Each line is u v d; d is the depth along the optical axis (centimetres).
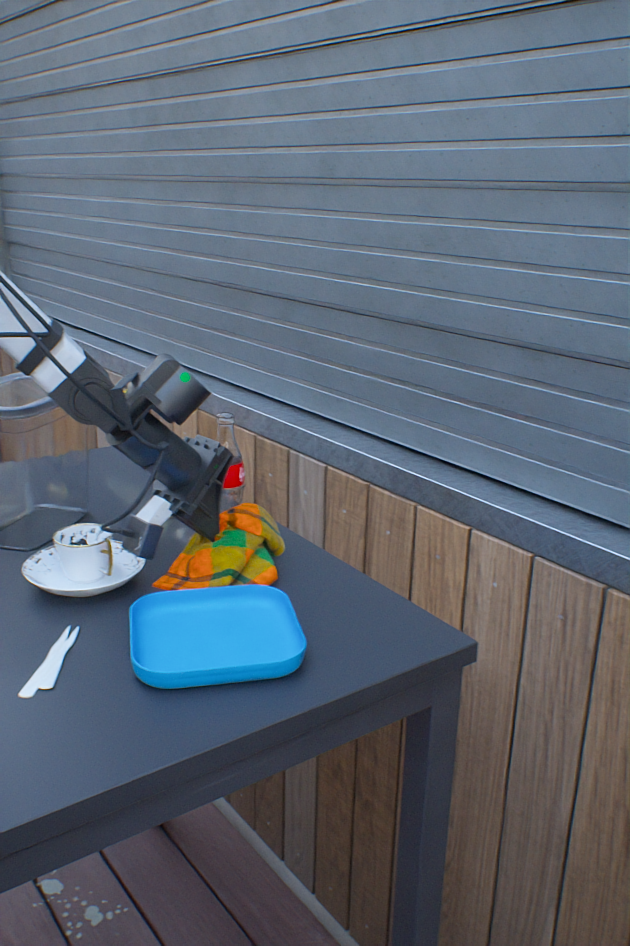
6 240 248.4
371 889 140.7
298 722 79.6
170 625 94.0
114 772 70.8
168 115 158.4
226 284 154.8
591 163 89.6
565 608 97.1
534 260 98.8
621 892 97.9
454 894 123.0
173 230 166.4
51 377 89.0
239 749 76.2
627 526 96.5
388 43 110.1
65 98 194.2
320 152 125.0
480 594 107.8
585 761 98.8
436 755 95.4
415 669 87.5
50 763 71.7
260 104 134.7
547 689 101.5
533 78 93.5
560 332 97.6
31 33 202.0
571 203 93.5
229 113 142.1
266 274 143.3
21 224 234.8
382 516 121.0
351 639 92.3
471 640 92.7
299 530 139.0
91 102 183.7
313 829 152.7
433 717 93.1
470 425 112.8
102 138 182.5
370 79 113.9
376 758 132.8
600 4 85.7
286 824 160.6
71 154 197.9
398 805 130.3
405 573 119.1
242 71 137.0
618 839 96.9
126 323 194.3
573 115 90.3
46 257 226.4
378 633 93.7
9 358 246.8
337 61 118.5
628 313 90.2
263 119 135.4
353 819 142.3
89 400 90.4
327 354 135.2
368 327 126.0
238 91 139.5
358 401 131.5
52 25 191.6
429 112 106.5
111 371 190.9
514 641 104.5
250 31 132.0
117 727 76.6
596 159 89.1
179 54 149.8
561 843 104.2
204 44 142.9
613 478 96.4
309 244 133.0
